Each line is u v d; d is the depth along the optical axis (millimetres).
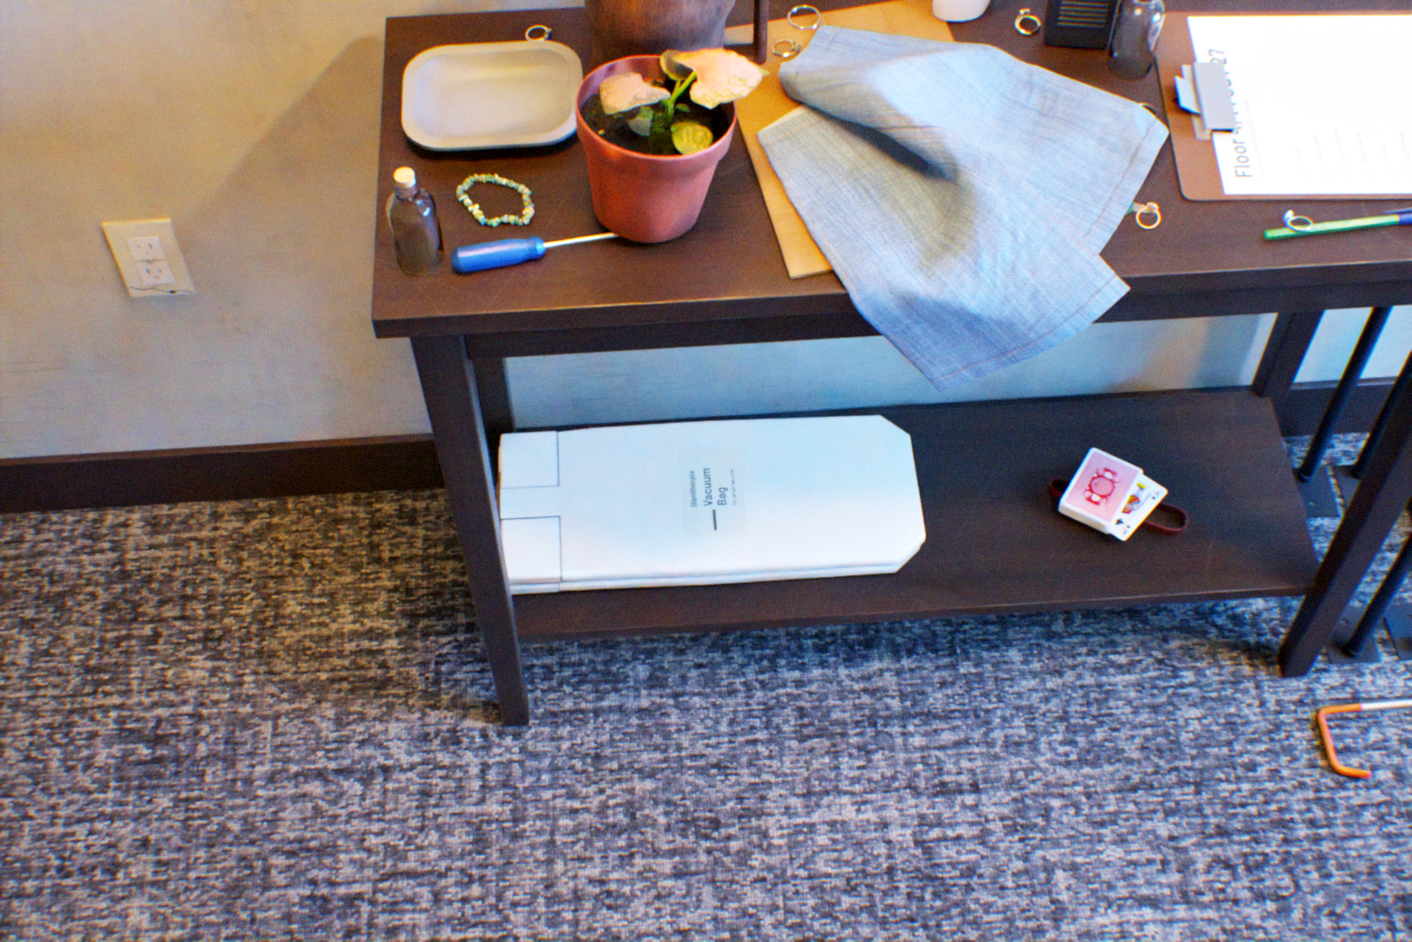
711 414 2249
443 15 1676
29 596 2240
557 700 2149
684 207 1475
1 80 1740
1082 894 2005
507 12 1677
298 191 1887
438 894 2016
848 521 2028
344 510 2306
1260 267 1491
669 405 2229
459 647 2192
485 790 2086
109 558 2270
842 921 1992
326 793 2086
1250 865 2021
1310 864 2021
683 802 2074
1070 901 2001
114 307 2017
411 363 2131
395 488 2316
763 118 1590
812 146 1564
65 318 2027
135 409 2169
